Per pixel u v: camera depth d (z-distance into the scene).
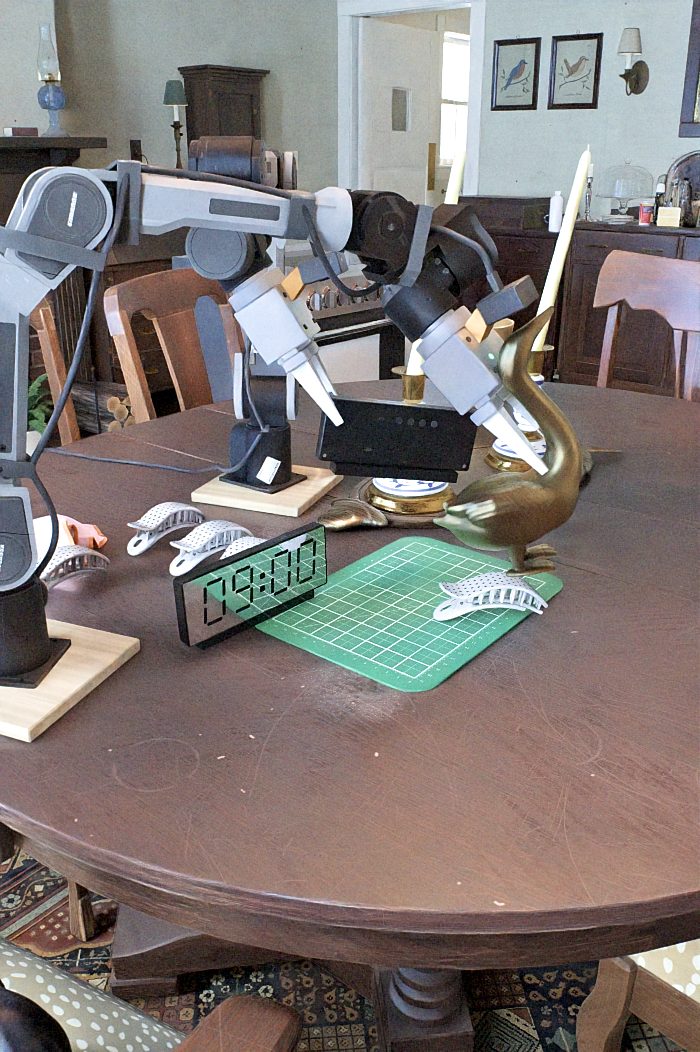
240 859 0.602
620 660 0.844
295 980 1.384
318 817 0.642
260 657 0.849
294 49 5.254
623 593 0.974
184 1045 0.599
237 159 0.850
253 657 0.849
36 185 0.645
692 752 0.711
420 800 0.659
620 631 0.896
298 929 0.628
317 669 0.829
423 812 0.647
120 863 0.607
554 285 1.221
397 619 0.914
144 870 0.600
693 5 4.185
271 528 1.143
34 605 0.776
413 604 0.944
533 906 0.563
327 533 1.129
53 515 0.751
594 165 4.764
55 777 0.681
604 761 0.701
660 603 0.952
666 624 0.909
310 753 0.712
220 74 4.620
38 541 1.039
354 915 0.569
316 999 1.352
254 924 0.637
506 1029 1.302
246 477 1.261
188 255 0.824
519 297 0.779
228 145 0.853
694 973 0.848
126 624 0.907
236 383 1.192
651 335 4.340
